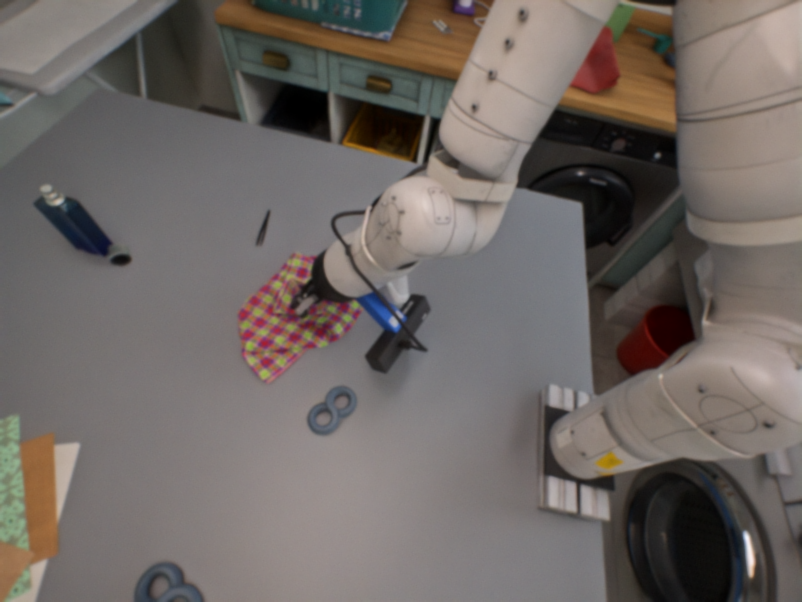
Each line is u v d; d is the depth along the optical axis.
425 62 1.186
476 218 0.321
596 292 1.959
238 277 0.700
